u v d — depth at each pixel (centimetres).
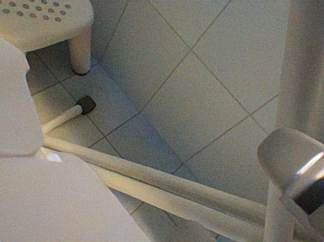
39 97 87.8
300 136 12.5
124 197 84.3
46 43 72.2
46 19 72.8
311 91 22.8
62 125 86.7
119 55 93.9
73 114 86.7
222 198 44.0
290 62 22.3
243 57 68.6
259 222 40.7
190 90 82.2
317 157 11.3
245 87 71.5
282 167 12.0
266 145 13.5
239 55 69.0
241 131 77.7
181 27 75.3
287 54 22.3
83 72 95.3
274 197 28.6
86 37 84.0
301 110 23.5
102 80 99.3
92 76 98.5
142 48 86.5
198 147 89.9
